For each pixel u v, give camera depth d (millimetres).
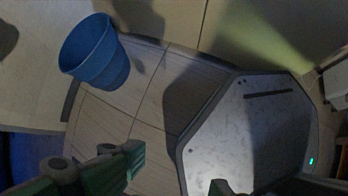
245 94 254
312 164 212
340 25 85
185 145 224
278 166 215
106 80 395
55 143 381
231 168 214
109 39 303
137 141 76
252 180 207
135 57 551
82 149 413
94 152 420
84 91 489
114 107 488
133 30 493
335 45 138
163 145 464
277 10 194
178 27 406
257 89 261
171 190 412
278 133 237
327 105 578
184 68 550
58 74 322
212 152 222
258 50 363
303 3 129
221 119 239
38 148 322
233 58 466
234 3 240
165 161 447
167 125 485
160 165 441
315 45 199
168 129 482
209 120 238
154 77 531
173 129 483
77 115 454
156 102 505
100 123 461
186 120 495
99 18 315
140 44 571
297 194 114
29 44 112
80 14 312
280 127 241
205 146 224
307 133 240
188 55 568
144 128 475
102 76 359
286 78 277
